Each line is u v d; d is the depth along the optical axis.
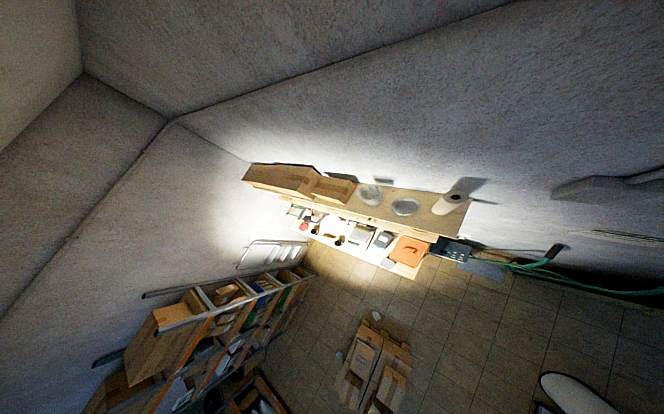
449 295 1.716
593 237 0.607
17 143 0.556
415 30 0.196
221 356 1.314
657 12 0.137
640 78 0.176
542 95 0.220
